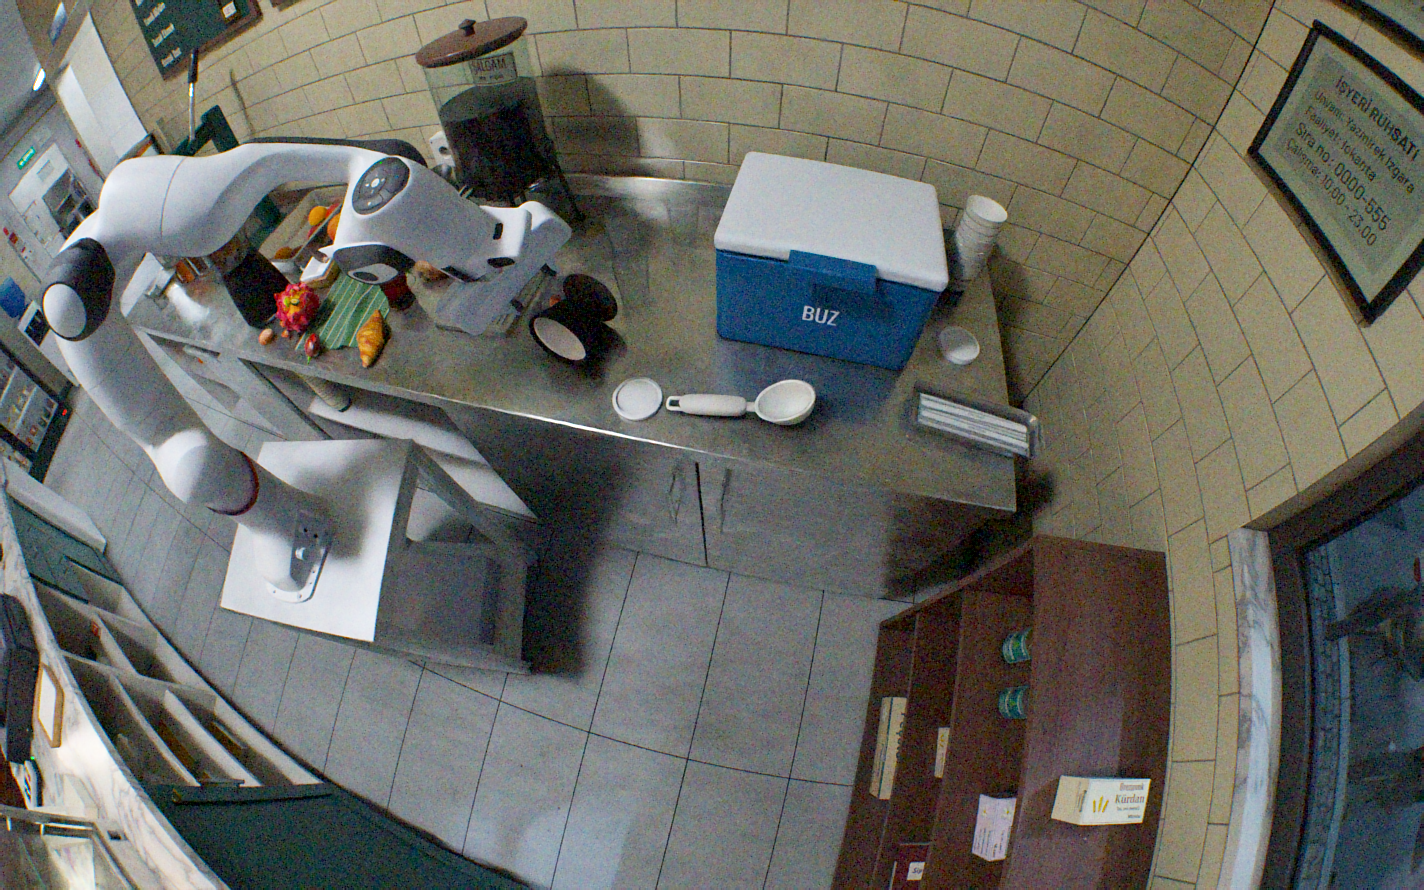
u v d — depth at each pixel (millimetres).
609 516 1221
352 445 837
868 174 763
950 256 858
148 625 1115
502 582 1364
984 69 662
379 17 689
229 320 923
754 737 1295
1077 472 1032
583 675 1374
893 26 646
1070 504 1037
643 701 1343
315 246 1002
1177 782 441
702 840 1132
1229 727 391
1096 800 419
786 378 821
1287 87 316
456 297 576
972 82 690
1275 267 444
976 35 613
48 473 1489
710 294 914
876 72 730
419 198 400
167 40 538
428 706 1280
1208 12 375
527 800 1163
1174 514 664
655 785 1215
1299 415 399
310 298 839
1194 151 603
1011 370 1303
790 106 831
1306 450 380
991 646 873
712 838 1136
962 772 749
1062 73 610
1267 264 462
